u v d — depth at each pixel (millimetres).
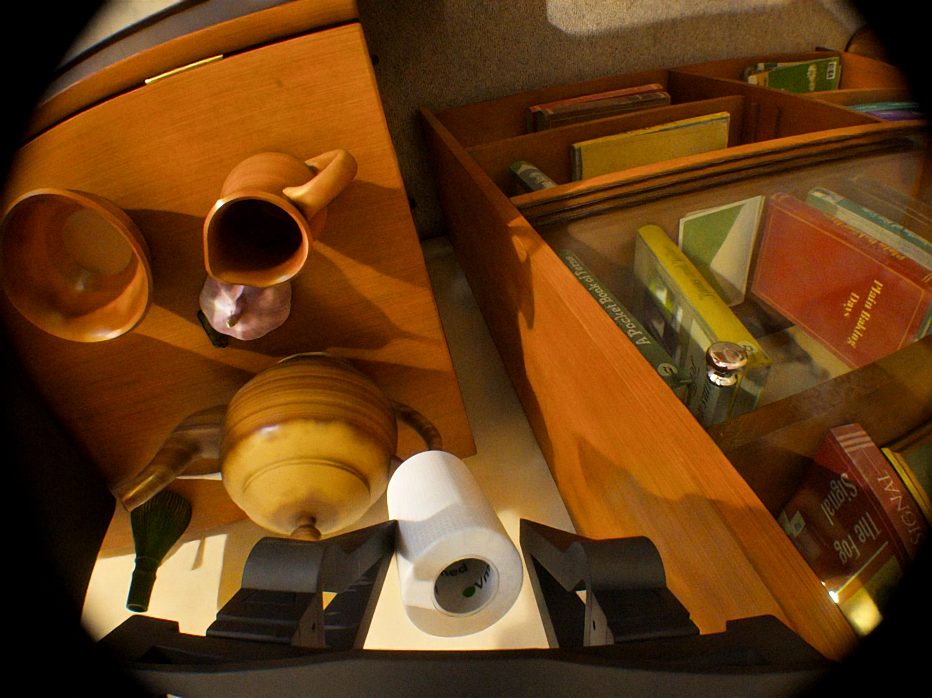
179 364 320
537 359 390
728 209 451
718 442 213
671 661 75
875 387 218
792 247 448
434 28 804
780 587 123
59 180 226
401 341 357
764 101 650
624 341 226
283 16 229
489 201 411
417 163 949
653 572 101
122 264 256
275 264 222
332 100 245
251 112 238
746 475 231
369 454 284
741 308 551
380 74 830
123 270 258
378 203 287
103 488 351
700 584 173
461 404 416
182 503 408
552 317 300
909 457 266
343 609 130
